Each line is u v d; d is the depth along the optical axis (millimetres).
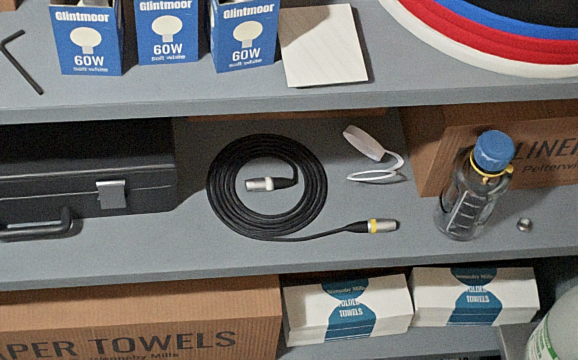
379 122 1627
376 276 1964
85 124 1426
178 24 1066
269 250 1494
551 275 2020
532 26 1073
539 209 1562
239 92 1108
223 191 1534
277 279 1698
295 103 1126
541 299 1962
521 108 1412
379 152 1538
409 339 1900
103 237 1486
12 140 1401
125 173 1401
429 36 1148
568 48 1098
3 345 1669
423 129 1501
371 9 1183
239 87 1112
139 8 1035
